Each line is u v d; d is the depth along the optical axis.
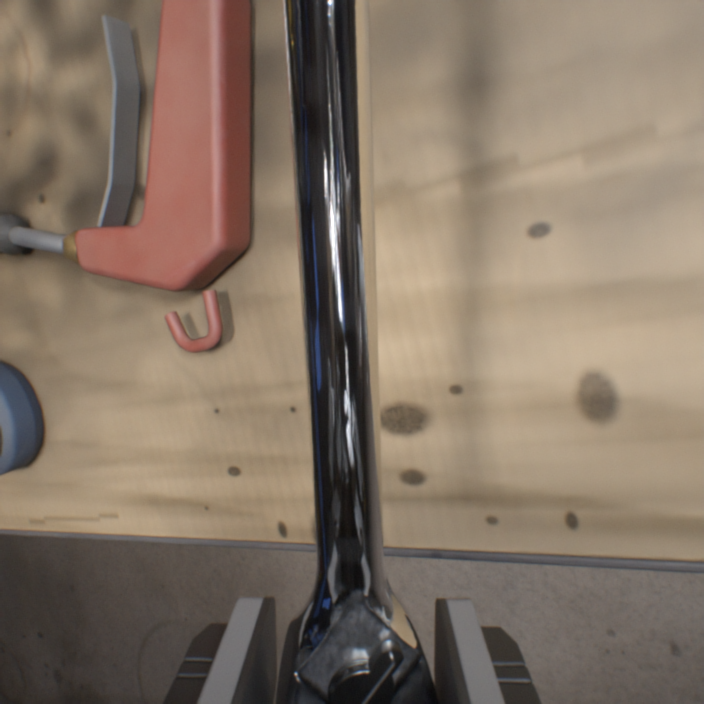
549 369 0.192
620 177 0.171
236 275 0.249
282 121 0.223
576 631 1.129
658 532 0.185
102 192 0.279
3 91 0.301
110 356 0.300
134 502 0.314
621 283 0.176
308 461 0.249
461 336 0.204
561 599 1.131
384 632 0.098
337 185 0.079
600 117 0.170
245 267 0.246
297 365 0.242
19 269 0.324
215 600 1.638
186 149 0.221
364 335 0.085
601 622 1.101
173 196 0.229
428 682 0.101
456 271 0.201
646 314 0.174
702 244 0.164
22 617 2.205
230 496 0.277
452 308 0.204
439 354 0.210
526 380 0.196
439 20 0.187
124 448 0.309
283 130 0.224
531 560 0.208
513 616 1.189
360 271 0.083
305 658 0.097
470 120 0.188
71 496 0.342
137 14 0.248
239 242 0.232
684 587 1.015
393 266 0.212
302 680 0.098
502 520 0.210
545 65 0.175
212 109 0.212
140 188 0.266
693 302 0.168
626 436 0.184
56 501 0.351
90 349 0.307
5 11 0.289
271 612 0.114
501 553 0.214
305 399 0.244
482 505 0.213
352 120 0.077
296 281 0.234
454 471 0.216
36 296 0.321
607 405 0.185
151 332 0.282
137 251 0.245
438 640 0.112
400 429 0.224
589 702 1.144
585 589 1.104
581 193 0.177
